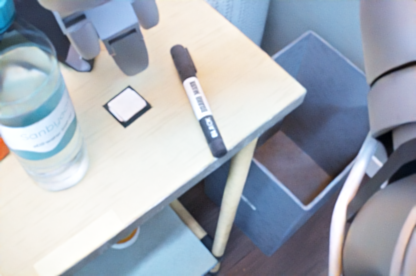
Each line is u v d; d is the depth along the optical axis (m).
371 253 0.144
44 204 0.401
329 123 1.251
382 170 0.157
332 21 1.174
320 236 1.294
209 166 0.438
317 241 1.285
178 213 1.117
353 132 1.192
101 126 0.447
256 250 1.262
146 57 0.313
